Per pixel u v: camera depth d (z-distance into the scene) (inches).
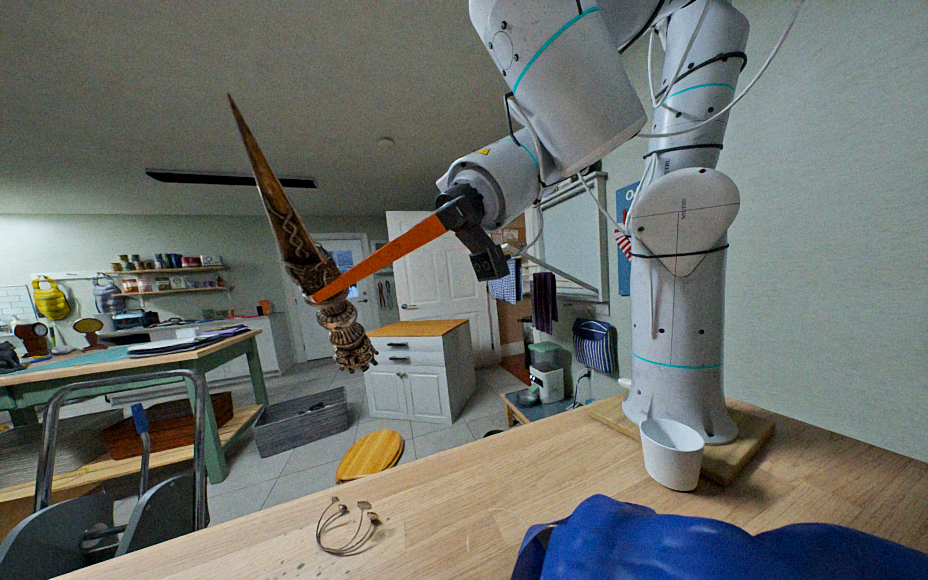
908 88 21.60
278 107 60.35
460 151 88.50
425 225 7.89
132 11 38.09
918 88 21.22
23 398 48.80
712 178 12.58
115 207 114.21
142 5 37.42
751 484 12.27
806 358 28.98
